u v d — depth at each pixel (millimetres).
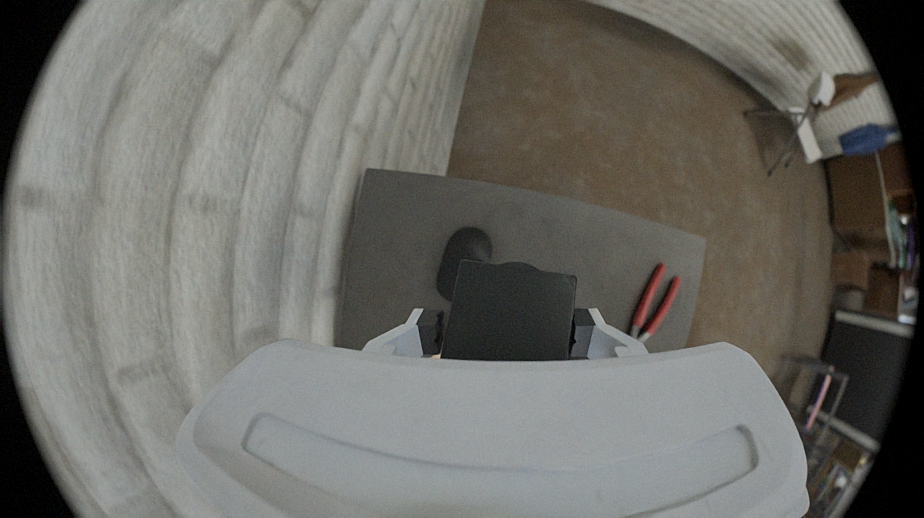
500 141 1181
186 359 154
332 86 305
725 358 56
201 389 166
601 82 1101
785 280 946
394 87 488
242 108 176
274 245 279
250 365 74
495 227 360
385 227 377
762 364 990
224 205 196
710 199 1047
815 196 812
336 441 54
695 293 325
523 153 1171
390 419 60
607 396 59
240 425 51
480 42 1166
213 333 191
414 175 370
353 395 68
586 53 1099
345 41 290
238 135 184
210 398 52
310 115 288
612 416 53
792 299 929
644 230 334
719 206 1039
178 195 137
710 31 745
